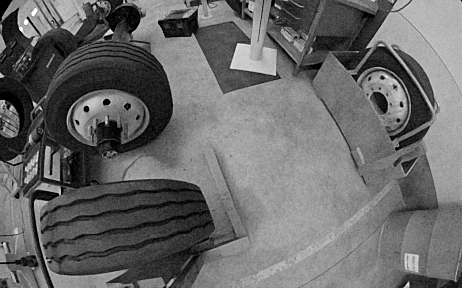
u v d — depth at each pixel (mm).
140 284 412
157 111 825
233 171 1116
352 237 974
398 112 652
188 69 1388
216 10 1813
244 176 1107
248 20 1707
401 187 1065
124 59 469
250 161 1138
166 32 1493
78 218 242
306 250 960
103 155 627
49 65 700
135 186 364
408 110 601
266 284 888
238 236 869
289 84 1354
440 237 326
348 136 1133
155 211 369
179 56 1451
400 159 611
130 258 265
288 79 1373
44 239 177
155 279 426
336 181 1105
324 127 1235
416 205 865
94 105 526
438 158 576
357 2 569
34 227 138
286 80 1367
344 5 634
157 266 583
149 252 304
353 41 1006
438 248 305
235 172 1114
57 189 997
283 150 1167
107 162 1108
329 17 758
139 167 1106
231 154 1150
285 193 1078
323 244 969
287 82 1360
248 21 1697
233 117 1235
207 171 1112
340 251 946
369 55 676
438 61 317
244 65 1389
